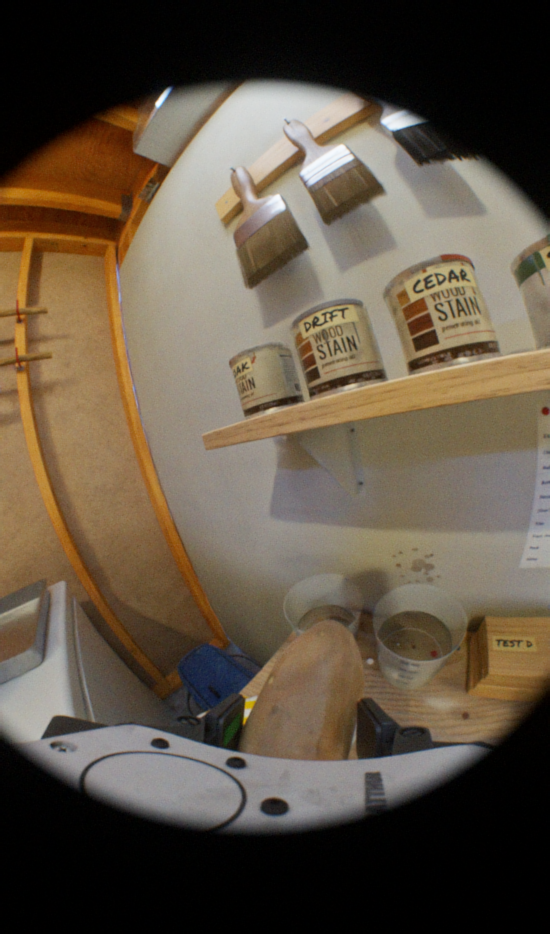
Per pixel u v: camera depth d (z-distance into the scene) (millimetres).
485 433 163
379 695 167
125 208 525
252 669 787
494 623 138
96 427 735
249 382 207
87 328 693
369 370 137
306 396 312
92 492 704
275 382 200
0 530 429
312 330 145
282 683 74
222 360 409
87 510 681
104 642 479
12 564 438
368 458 274
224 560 652
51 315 570
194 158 257
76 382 674
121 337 737
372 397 107
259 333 332
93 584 586
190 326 447
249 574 574
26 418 483
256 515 472
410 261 157
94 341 721
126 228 597
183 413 563
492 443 160
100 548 695
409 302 99
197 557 814
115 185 451
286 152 150
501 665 89
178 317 469
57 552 571
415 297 93
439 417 198
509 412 139
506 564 157
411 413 220
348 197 128
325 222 158
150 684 681
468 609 197
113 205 484
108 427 772
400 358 209
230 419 441
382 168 111
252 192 192
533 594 124
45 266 503
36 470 503
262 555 502
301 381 310
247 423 178
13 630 234
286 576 464
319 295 247
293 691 67
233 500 515
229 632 918
